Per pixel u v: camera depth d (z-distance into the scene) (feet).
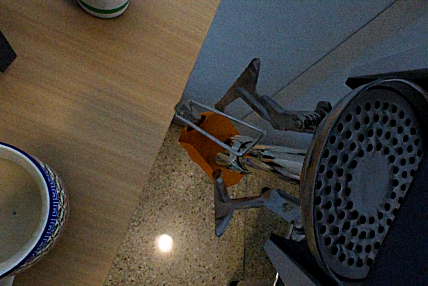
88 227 0.960
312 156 0.210
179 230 3.459
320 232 0.227
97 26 1.114
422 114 0.272
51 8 1.082
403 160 0.292
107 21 1.128
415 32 1.543
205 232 3.534
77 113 1.027
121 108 1.072
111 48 1.110
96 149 1.018
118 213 0.993
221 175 0.428
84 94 1.047
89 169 0.999
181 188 3.570
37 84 1.012
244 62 2.217
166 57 1.162
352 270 0.247
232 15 1.825
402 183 0.274
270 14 1.727
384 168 0.262
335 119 0.206
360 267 0.252
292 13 1.672
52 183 0.751
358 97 0.236
